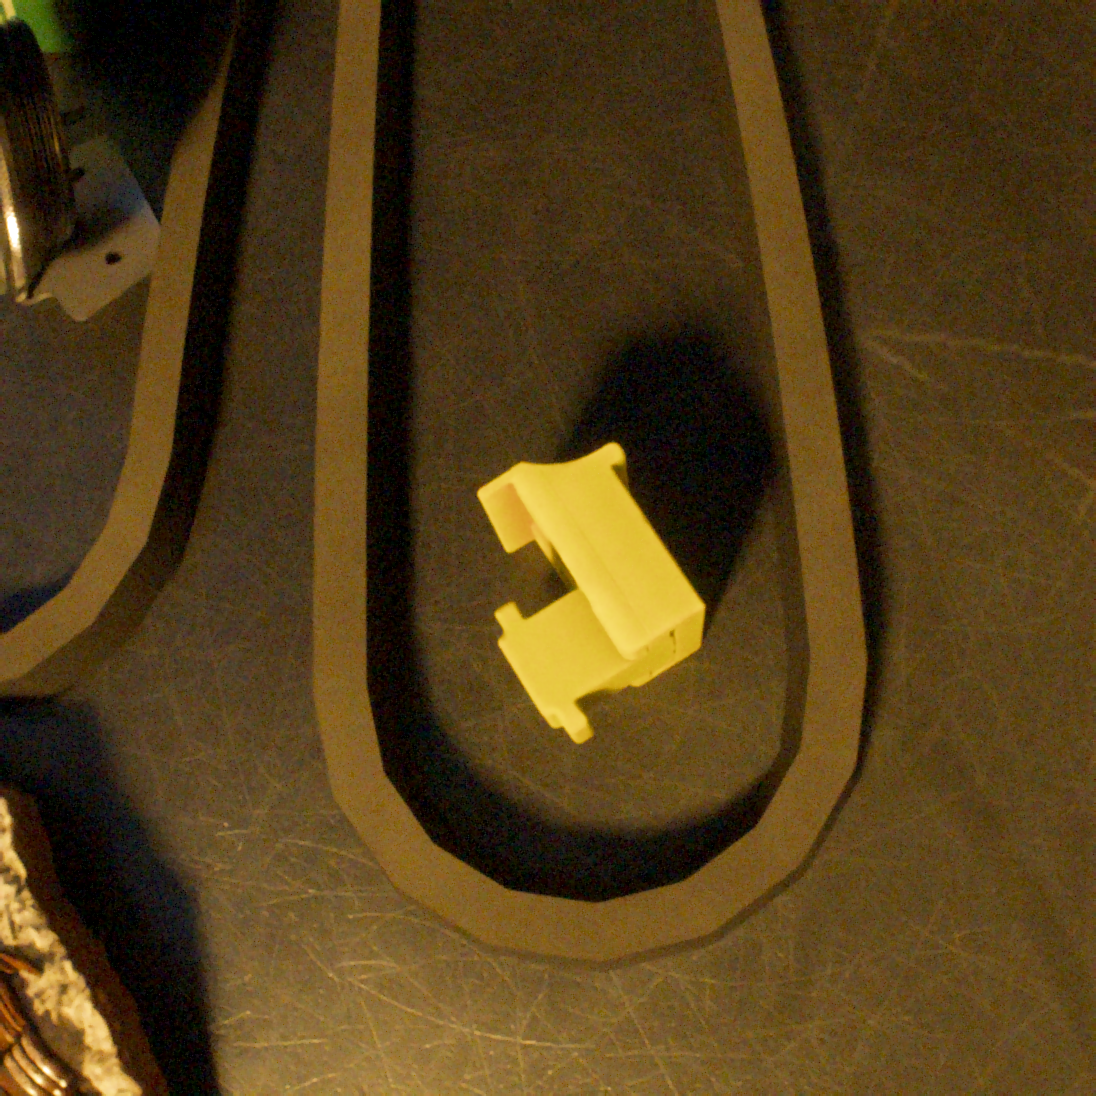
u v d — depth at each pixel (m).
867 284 0.184
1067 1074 0.145
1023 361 0.177
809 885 0.159
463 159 0.201
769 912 0.159
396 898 0.166
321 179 0.204
